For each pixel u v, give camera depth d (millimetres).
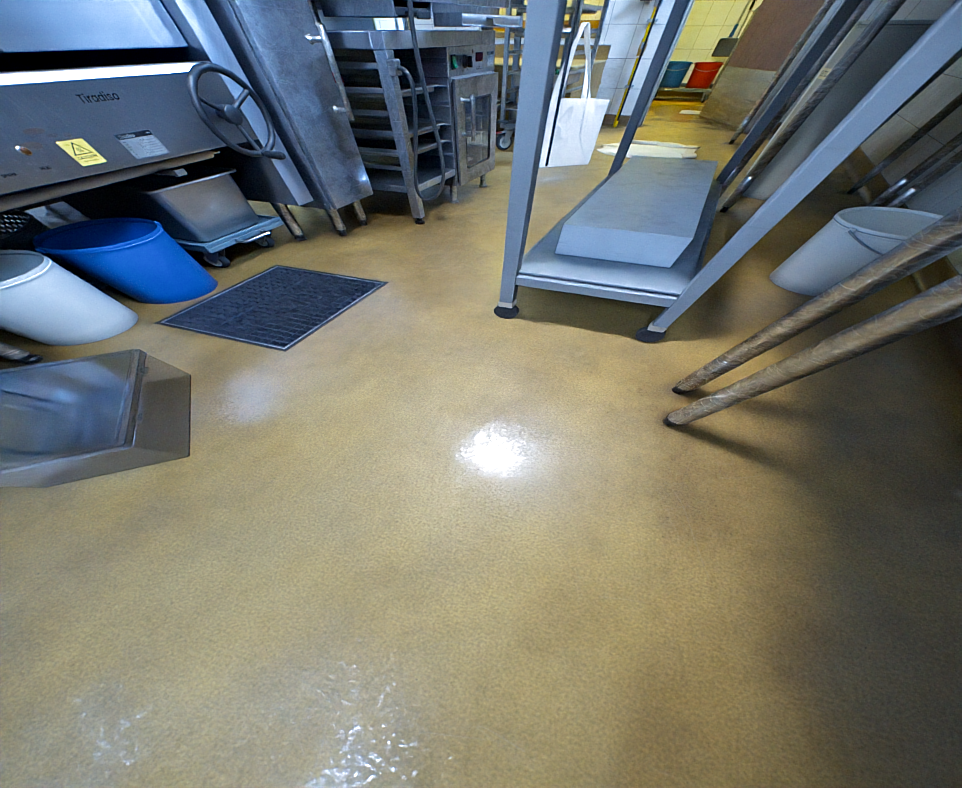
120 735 395
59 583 503
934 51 318
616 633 462
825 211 1534
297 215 1492
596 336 909
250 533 553
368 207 1560
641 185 925
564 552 534
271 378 798
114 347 875
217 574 512
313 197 1155
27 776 373
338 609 481
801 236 1349
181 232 1013
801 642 456
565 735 396
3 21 538
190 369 819
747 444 673
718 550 536
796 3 2220
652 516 573
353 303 1014
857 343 344
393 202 1605
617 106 2754
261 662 441
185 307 1000
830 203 1604
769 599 490
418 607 483
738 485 613
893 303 1020
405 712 409
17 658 443
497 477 623
